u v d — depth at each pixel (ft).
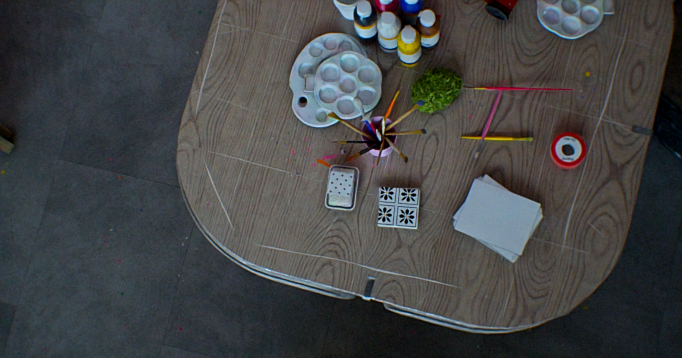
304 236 8.113
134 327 10.567
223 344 10.467
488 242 7.948
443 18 8.362
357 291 8.001
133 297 10.626
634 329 10.189
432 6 8.387
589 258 7.914
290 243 8.109
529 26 8.295
